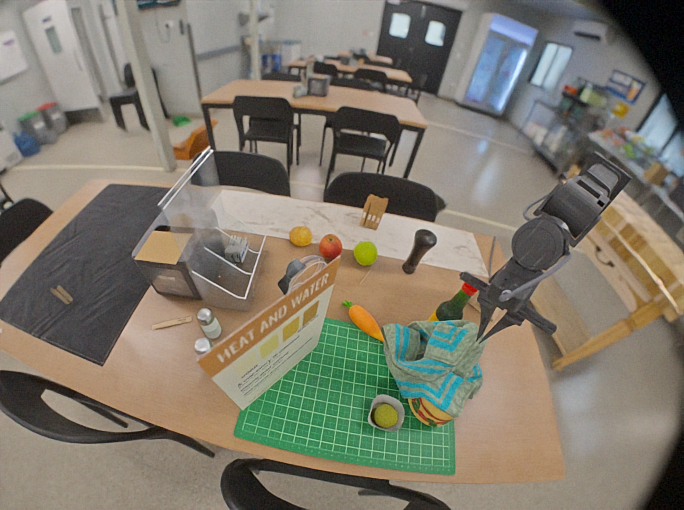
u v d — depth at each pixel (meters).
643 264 0.657
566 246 0.241
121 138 3.034
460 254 0.757
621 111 2.066
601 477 0.811
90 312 0.570
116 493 0.831
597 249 0.925
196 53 2.717
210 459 0.969
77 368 0.481
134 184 0.939
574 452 0.926
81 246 0.713
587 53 2.428
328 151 2.769
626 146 1.800
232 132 3.053
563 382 1.182
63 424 0.435
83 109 3.358
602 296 1.634
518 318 0.319
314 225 0.801
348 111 1.542
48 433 0.344
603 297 1.627
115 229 0.765
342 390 0.493
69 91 3.091
